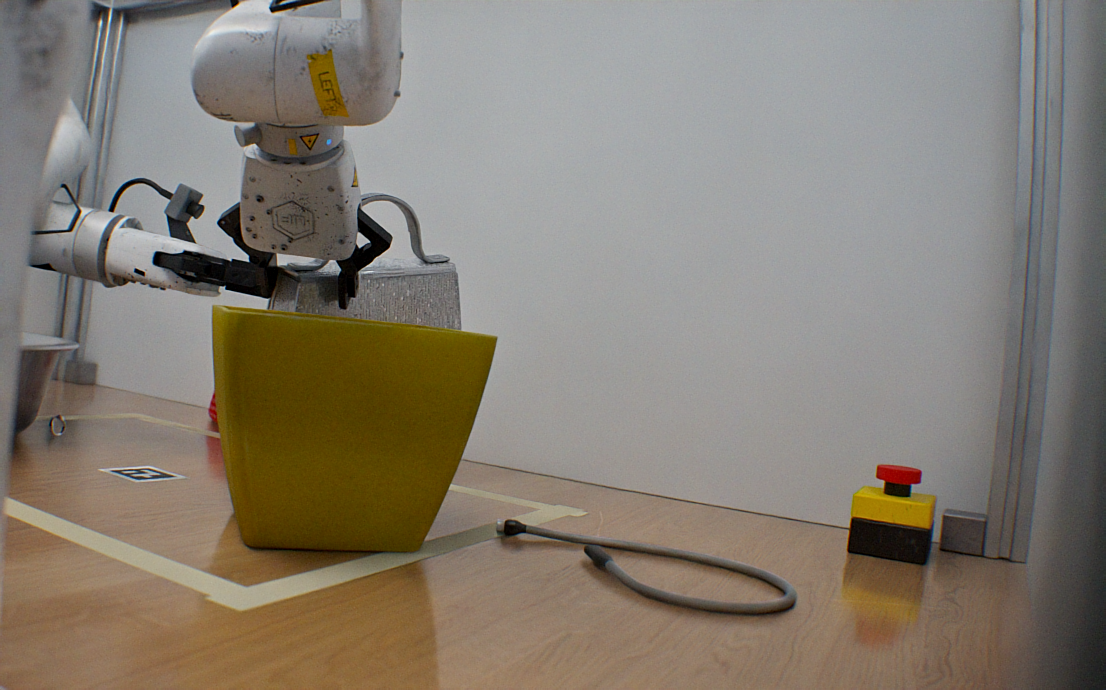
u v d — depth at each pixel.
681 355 1.012
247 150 0.757
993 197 0.858
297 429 0.610
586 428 1.063
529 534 0.759
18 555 0.532
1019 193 0.811
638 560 0.702
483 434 1.133
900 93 0.913
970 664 0.494
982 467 0.842
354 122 0.630
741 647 0.508
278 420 0.605
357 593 0.548
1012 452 0.803
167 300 1.453
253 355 0.594
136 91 1.545
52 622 0.433
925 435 0.873
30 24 0.264
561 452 1.077
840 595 0.638
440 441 0.641
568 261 1.094
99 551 0.566
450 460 0.646
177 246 0.893
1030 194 0.806
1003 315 0.845
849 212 0.931
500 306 1.137
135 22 1.566
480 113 1.177
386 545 0.649
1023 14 0.819
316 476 0.622
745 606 0.574
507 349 1.126
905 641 0.535
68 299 1.528
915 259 0.893
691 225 1.019
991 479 0.804
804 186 0.958
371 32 0.583
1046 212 0.798
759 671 0.470
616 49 1.086
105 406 1.265
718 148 1.011
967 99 0.877
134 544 0.594
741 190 0.993
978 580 0.706
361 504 0.636
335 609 0.513
